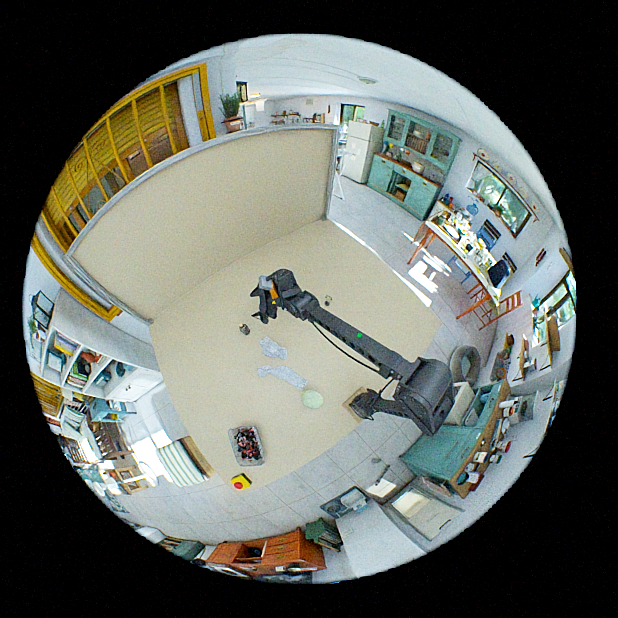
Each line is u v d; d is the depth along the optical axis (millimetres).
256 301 921
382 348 305
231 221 804
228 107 343
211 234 783
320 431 638
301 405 694
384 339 826
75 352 373
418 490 674
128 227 422
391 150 2294
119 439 882
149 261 619
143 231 495
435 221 1394
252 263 1039
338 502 853
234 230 863
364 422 1267
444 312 1745
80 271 286
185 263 796
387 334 837
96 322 614
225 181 601
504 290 1591
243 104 1847
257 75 524
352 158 2751
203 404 674
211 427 625
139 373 993
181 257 752
